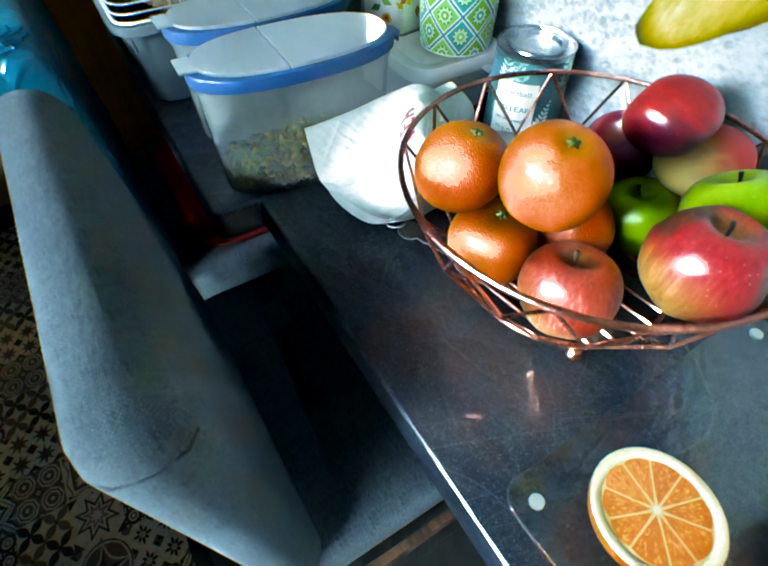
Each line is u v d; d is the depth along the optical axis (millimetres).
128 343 283
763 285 298
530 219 346
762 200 335
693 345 414
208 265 813
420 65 576
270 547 417
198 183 555
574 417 372
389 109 535
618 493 296
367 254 483
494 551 316
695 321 324
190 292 612
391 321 430
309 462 597
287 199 537
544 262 369
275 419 633
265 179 531
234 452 327
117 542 1132
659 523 285
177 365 306
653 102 378
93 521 1160
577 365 402
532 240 395
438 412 375
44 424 1318
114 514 1170
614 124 442
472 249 393
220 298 766
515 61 506
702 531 282
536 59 495
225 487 316
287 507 434
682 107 369
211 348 512
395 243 493
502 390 387
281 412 639
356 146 533
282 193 543
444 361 404
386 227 508
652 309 439
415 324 428
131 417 253
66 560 1108
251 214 541
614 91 474
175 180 906
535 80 511
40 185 363
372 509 567
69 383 259
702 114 366
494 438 362
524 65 504
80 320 283
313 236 499
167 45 607
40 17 711
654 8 243
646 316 434
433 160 372
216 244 830
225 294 772
